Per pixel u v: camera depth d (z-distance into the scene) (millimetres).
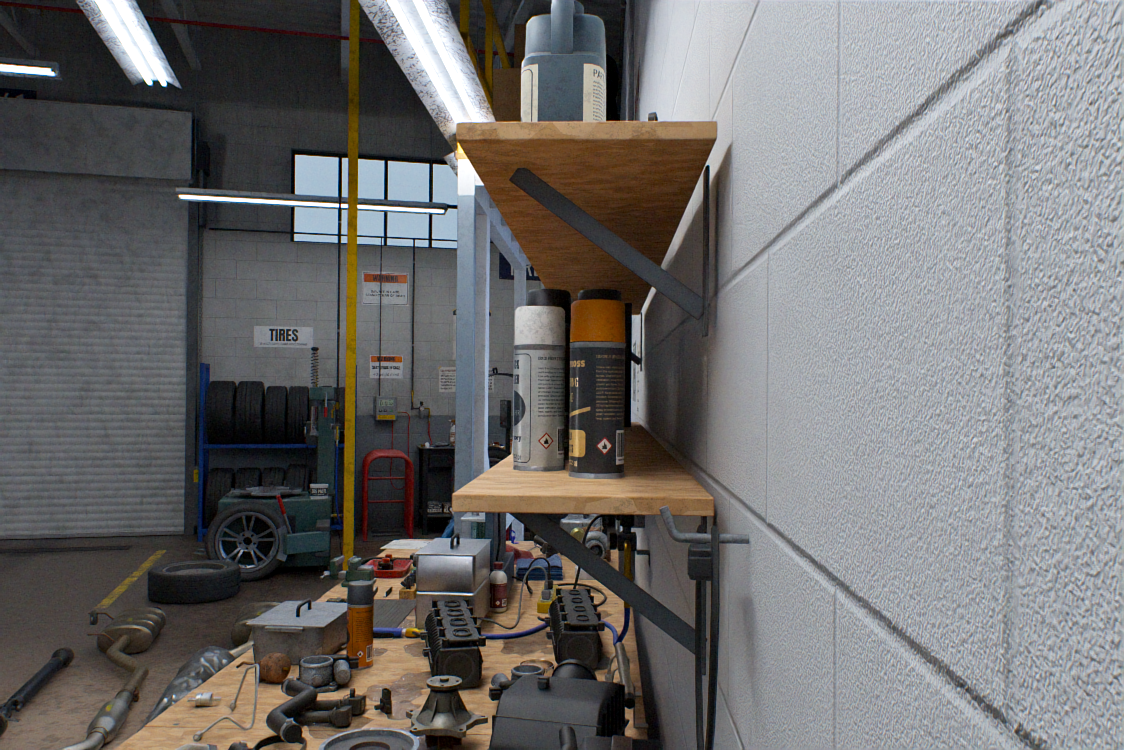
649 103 2703
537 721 1532
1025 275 261
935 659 330
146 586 7012
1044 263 250
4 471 9094
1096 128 224
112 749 3876
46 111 9041
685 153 937
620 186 1091
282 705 1839
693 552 734
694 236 1258
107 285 9361
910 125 362
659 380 2057
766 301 684
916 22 356
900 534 369
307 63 9878
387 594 3056
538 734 1518
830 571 483
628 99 2556
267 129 9775
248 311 9713
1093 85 226
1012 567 268
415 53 3337
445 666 2104
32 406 9172
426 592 2595
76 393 9263
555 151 934
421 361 10137
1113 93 217
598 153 940
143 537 9269
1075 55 235
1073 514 234
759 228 719
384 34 3096
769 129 679
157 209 9486
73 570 7597
